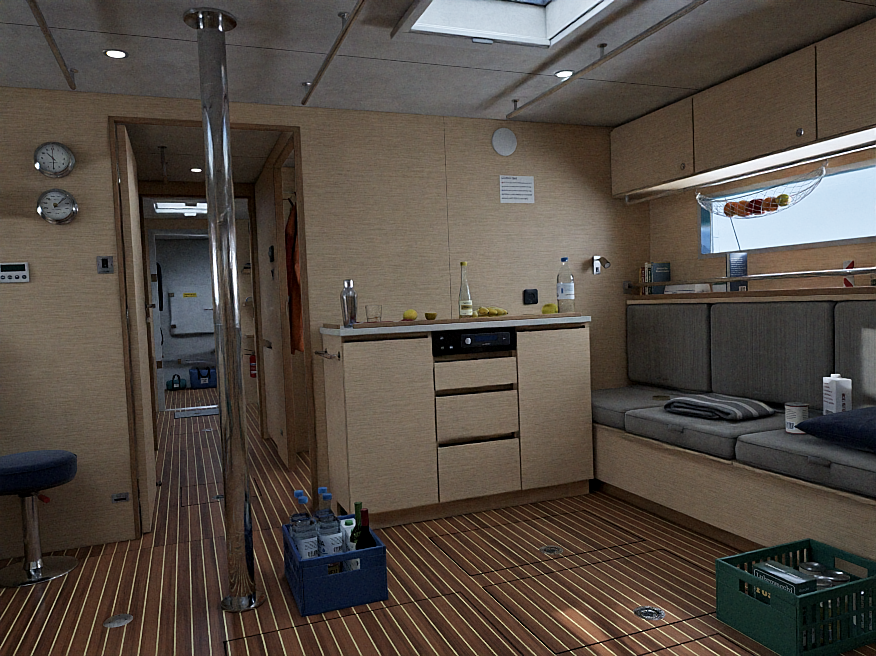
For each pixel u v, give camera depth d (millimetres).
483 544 2759
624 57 2725
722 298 3219
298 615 2191
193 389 8684
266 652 1964
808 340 2764
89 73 2658
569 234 3766
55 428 2871
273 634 2070
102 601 2360
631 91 3186
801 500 2254
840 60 2497
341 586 2220
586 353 3314
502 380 3150
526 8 2456
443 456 3053
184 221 6894
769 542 2390
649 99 3330
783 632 1820
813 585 1826
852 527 2084
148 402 3509
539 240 3698
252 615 2205
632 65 2824
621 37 2511
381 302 3380
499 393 3147
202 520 3229
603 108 3457
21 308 2812
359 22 2282
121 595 2404
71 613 2275
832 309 2674
